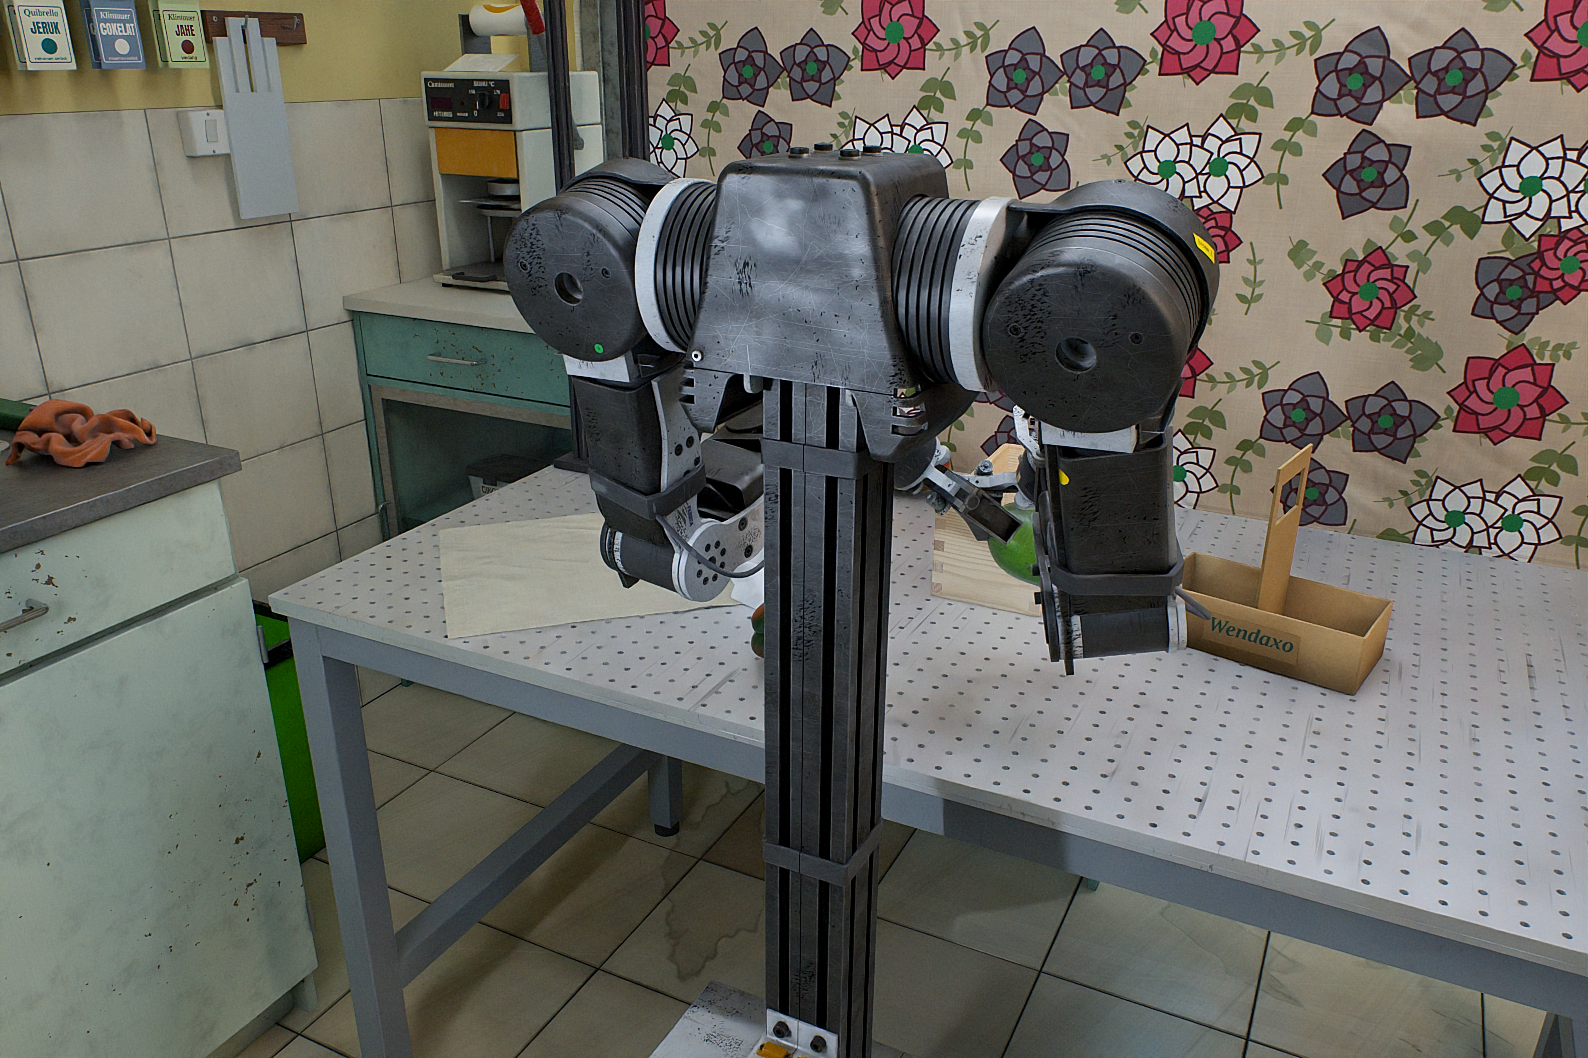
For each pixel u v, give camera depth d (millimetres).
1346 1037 1711
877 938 1895
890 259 622
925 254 619
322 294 2264
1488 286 1335
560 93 1517
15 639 1235
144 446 1436
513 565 1381
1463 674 1156
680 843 2118
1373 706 1098
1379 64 1311
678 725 1111
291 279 2195
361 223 2318
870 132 1591
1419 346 1385
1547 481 1373
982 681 1137
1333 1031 1721
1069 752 1023
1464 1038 1711
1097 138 1466
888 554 765
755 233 642
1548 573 1382
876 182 610
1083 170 1486
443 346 2247
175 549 1385
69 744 1309
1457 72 1282
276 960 1638
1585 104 1242
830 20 1564
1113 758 1015
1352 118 1339
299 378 2250
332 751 1362
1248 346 1469
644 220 687
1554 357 1329
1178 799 960
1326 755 1021
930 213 632
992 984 1804
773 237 638
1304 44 1336
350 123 2252
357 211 2304
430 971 1821
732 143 1685
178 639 1410
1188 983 1808
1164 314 564
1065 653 750
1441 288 1356
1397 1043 1701
